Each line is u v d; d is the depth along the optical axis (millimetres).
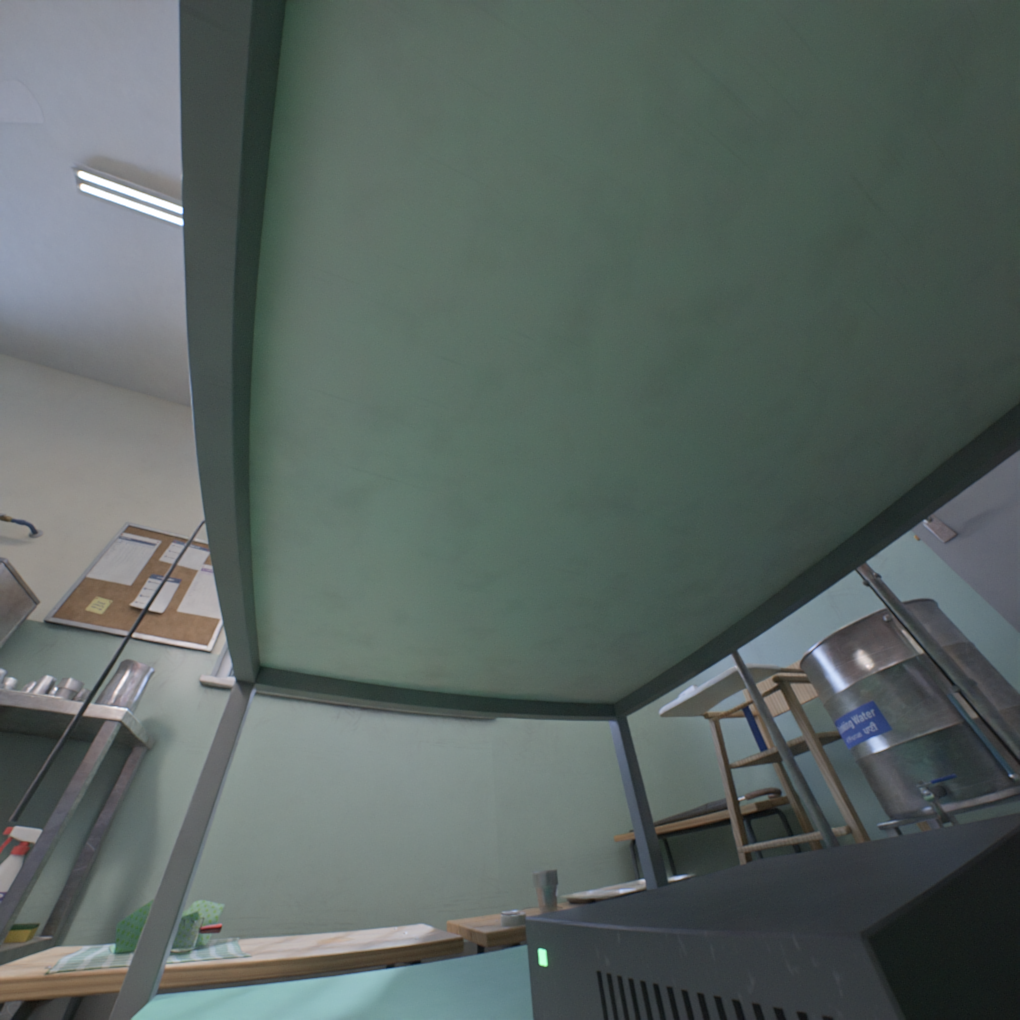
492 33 205
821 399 429
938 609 824
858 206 286
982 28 206
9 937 734
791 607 718
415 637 717
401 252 294
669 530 570
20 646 1250
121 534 1728
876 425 464
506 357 369
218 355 293
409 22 198
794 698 1089
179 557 489
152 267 1930
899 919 106
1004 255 317
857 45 214
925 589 1144
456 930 829
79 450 1926
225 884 1094
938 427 476
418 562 566
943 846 183
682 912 184
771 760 1214
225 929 1018
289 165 242
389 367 363
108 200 1639
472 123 239
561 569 608
